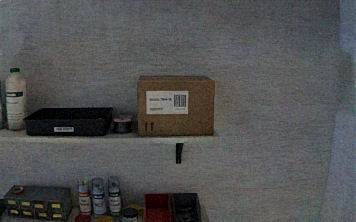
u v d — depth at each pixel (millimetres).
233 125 1319
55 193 1218
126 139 1021
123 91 1252
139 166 1313
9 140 984
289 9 1253
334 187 1341
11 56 1181
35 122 1001
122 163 1304
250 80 1292
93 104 1250
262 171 1371
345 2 1221
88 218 1144
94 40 1205
